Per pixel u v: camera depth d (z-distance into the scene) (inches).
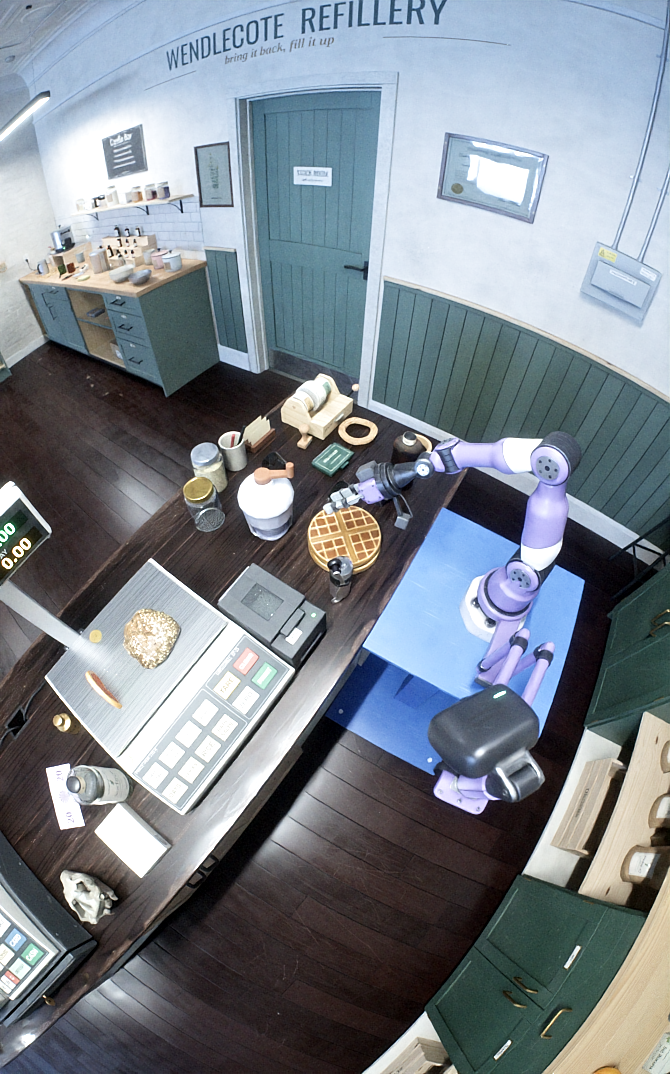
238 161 62.74
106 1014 22.04
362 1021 27.89
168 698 25.05
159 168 71.64
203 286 96.75
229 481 41.89
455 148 43.77
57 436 99.32
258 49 37.73
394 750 57.26
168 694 24.79
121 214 90.25
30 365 127.15
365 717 60.47
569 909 26.23
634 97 20.94
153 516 38.91
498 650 22.56
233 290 95.05
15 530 17.38
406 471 26.90
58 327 119.23
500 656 22.49
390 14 25.60
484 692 12.22
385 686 63.63
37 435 99.96
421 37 28.21
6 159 68.66
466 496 89.13
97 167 77.53
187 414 103.74
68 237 98.49
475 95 34.29
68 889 15.86
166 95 51.60
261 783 25.19
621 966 13.19
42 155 78.94
